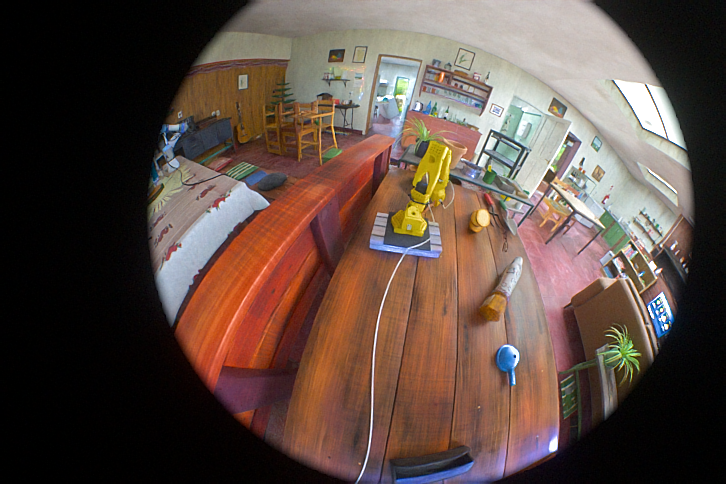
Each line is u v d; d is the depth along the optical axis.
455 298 0.395
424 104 3.056
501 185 0.958
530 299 0.433
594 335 0.667
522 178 3.423
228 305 0.104
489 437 0.112
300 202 0.303
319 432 0.079
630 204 2.646
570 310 1.192
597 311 0.764
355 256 0.415
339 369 0.201
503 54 1.891
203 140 0.920
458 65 2.390
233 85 1.169
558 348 0.846
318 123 1.842
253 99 1.902
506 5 0.613
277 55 1.710
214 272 0.118
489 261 0.527
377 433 0.114
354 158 0.520
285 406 0.268
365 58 2.396
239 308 0.114
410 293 0.379
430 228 0.519
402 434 0.121
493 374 0.244
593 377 0.411
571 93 1.795
